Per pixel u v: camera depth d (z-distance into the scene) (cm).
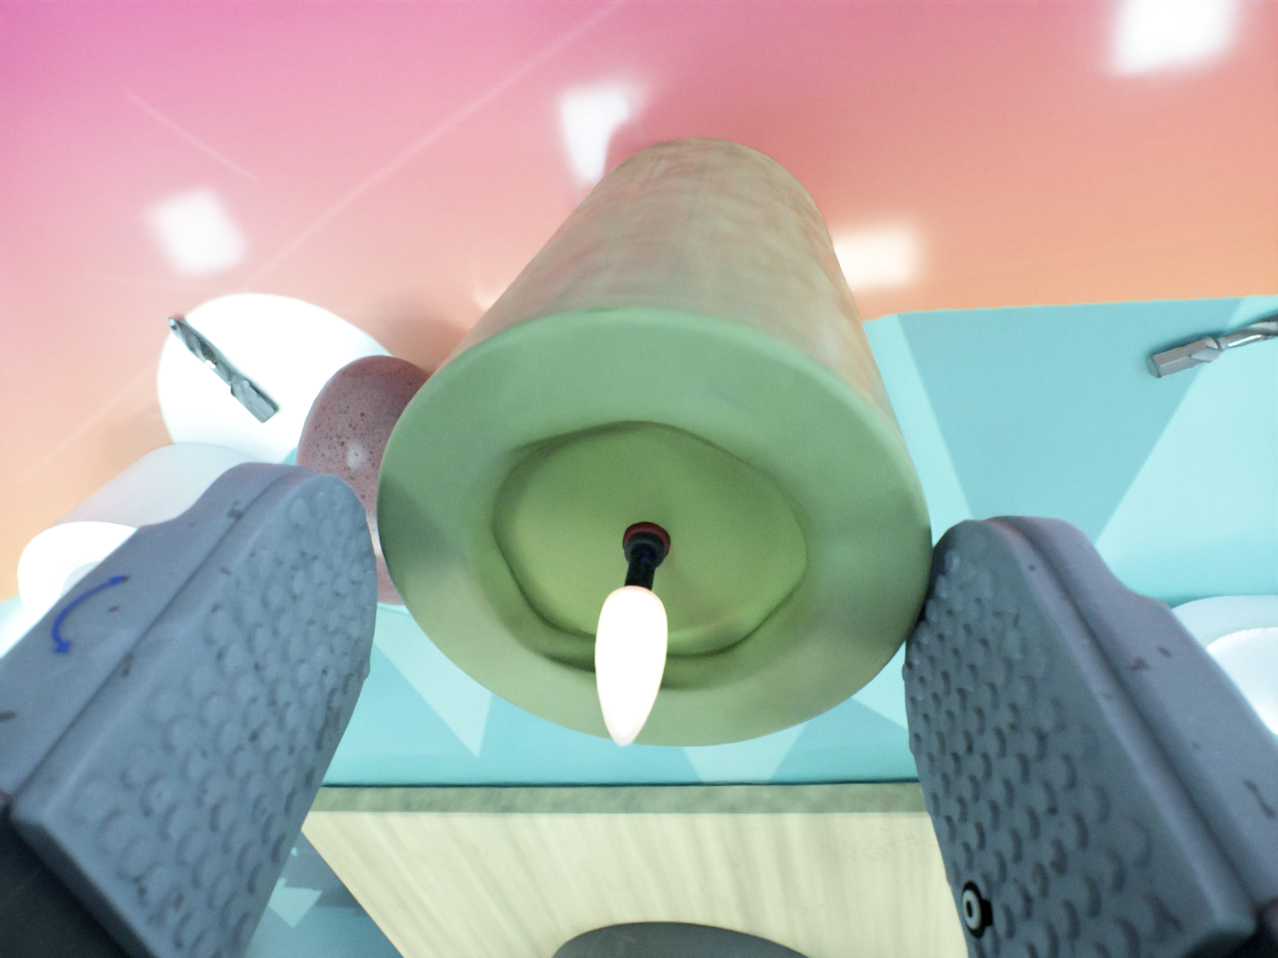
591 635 11.2
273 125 19.2
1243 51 15.3
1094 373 19.7
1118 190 17.2
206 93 19.0
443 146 18.9
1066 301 18.8
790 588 10.0
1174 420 20.1
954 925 33.0
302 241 20.9
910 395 20.9
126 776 5.3
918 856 30.3
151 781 5.6
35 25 18.6
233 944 7.0
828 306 9.8
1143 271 18.1
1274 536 21.6
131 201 21.0
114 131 19.9
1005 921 6.7
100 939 5.5
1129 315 18.7
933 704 8.7
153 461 24.9
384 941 47.2
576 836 33.3
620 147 18.3
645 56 17.1
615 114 17.9
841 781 31.0
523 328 7.9
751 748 30.7
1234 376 19.2
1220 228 17.3
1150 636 6.2
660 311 7.6
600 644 11.1
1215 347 18.2
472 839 34.8
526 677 11.0
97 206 21.2
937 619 9.0
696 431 8.3
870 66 16.6
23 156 20.7
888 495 8.3
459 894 38.2
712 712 10.9
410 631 29.7
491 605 10.3
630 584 9.2
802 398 7.8
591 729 11.5
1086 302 18.7
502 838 34.3
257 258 21.4
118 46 18.6
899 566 8.8
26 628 33.6
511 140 18.6
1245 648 22.2
